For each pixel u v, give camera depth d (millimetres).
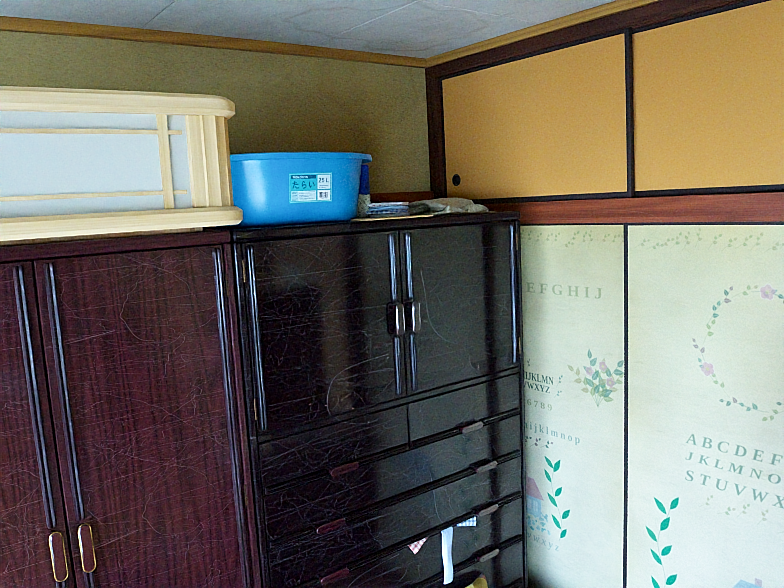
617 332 2220
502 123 2460
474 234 2150
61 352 1433
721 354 1906
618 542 2315
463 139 2631
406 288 2001
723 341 1897
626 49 2023
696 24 1876
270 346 1745
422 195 2739
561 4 2018
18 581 1419
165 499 1606
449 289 2104
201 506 1663
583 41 2140
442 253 2075
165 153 585
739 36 1786
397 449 2017
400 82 2656
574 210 2227
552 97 2267
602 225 2215
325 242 1821
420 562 2121
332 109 2480
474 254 2157
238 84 2252
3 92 495
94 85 1979
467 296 2153
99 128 553
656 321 2061
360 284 1900
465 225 2124
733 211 1806
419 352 2050
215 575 1699
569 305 2364
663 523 2123
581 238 2289
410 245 1986
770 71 1735
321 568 1895
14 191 519
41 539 1442
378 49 2495
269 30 2148
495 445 2286
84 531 1471
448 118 2683
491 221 2191
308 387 1824
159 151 584
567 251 2342
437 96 2697
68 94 522
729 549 1952
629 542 2236
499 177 2506
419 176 2750
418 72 2706
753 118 1786
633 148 2065
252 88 2284
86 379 1477
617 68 2057
